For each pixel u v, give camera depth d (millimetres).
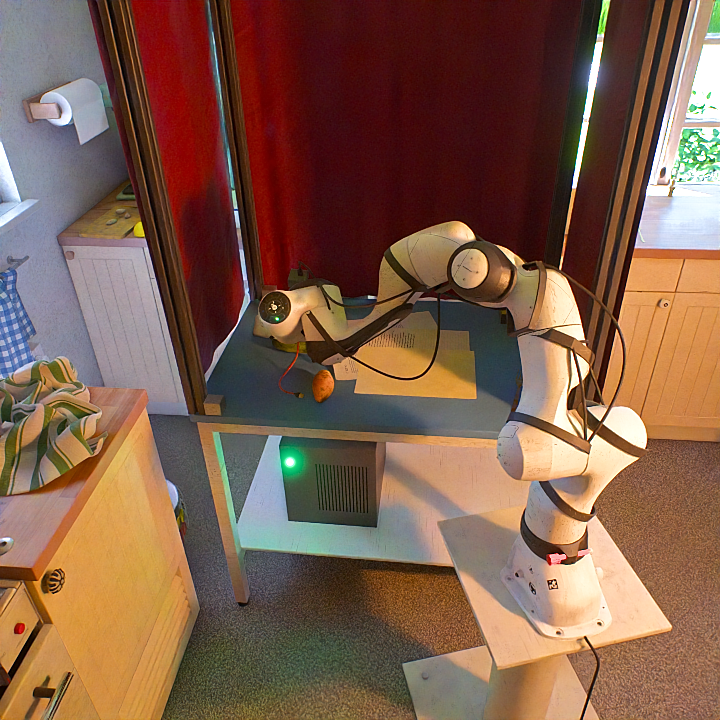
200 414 1515
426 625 1877
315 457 1760
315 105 1689
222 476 1645
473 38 1550
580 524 1135
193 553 2116
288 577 2028
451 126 1671
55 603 1153
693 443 2496
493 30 1542
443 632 1857
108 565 1345
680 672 1741
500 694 1458
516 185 1743
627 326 2200
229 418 1511
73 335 2366
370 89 1648
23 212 1969
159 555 1608
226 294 1770
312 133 1732
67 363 1446
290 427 1504
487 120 1660
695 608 1901
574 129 1599
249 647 1834
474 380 1603
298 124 1720
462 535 1354
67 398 1331
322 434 1518
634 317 2178
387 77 1618
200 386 1476
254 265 1910
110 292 2347
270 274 1983
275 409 1528
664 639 1821
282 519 1926
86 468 1255
